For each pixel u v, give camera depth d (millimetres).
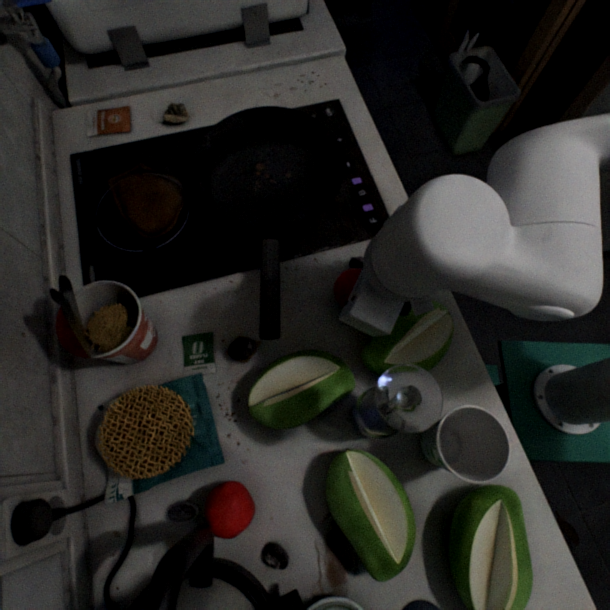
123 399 497
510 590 405
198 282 601
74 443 512
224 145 679
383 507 448
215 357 564
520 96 1657
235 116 663
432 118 1875
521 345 768
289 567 474
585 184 268
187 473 492
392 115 1877
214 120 721
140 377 552
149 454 466
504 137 1834
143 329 497
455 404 547
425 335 528
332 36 836
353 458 479
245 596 435
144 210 643
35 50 668
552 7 1351
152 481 484
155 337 555
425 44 2056
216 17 756
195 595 395
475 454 483
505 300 282
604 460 695
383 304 398
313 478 510
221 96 743
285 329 581
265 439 526
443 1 2181
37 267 558
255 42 819
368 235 635
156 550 478
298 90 752
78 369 554
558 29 1402
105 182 662
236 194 652
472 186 262
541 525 495
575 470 1327
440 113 1790
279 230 604
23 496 387
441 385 556
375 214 649
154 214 640
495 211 261
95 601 458
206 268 608
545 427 714
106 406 532
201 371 555
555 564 480
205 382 551
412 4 2162
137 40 750
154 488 502
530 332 1503
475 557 427
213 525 436
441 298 603
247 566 473
